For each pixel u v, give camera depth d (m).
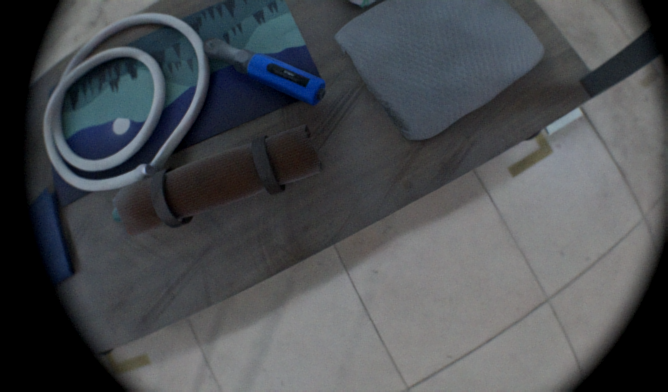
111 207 0.410
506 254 0.672
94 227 0.402
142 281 0.383
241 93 0.454
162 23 0.487
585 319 0.625
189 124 0.428
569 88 0.456
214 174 0.351
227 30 0.485
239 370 0.609
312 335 0.631
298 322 0.638
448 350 0.619
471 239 0.683
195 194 0.348
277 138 0.372
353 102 0.451
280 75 0.412
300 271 0.667
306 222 0.405
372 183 0.418
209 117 0.444
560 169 0.724
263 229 0.403
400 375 0.607
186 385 0.596
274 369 0.611
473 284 0.656
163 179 0.358
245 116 0.444
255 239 0.399
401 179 0.419
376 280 0.661
